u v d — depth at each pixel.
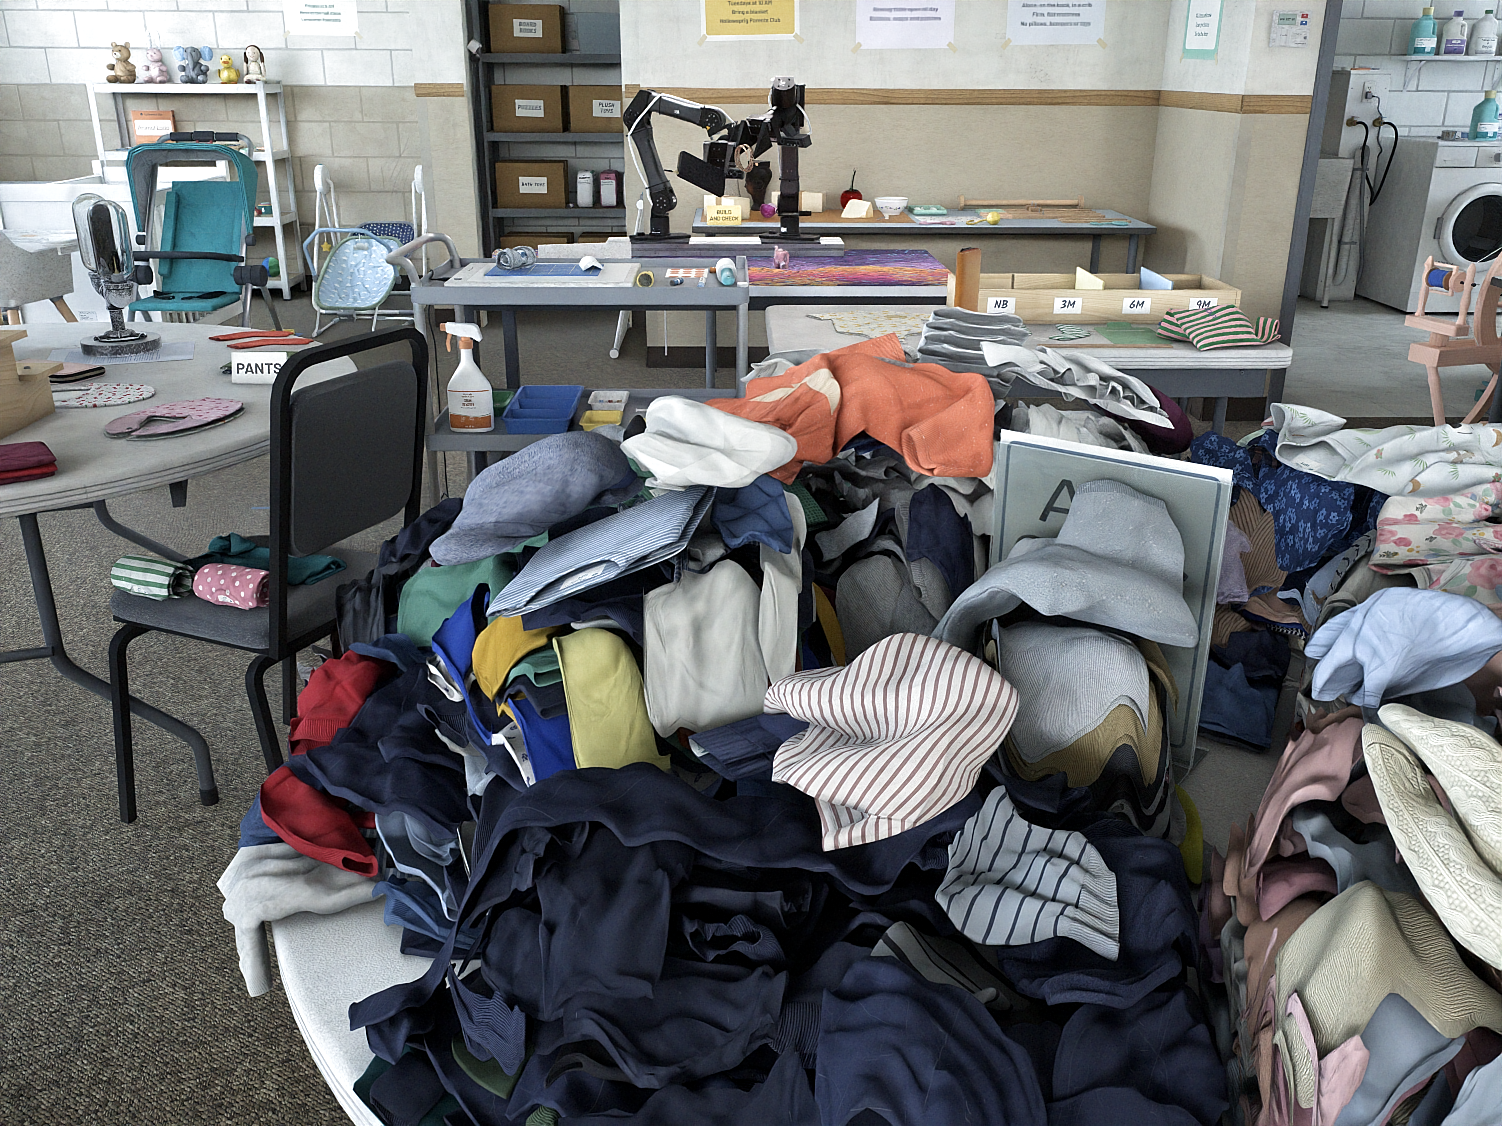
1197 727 1.183
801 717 0.778
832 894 0.993
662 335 6.132
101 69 7.710
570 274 3.133
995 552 1.256
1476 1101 0.630
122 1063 1.871
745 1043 0.695
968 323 1.783
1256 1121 0.741
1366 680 0.812
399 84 7.776
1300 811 0.844
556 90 7.469
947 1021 0.662
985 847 0.774
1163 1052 0.696
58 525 4.039
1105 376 1.540
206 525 4.046
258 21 7.634
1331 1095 0.627
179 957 2.093
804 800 0.876
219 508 4.201
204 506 4.219
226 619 2.224
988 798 0.777
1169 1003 0.714
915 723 0.721
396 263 2.954
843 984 0.691
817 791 0.709
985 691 0.717
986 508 1.466
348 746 1.076
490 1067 0.769
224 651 3.181
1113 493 1.076
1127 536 1.018
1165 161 5.731
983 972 0.754
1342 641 0.840
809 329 3.202
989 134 5.836
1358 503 1.460
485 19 7.640
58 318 5.622
